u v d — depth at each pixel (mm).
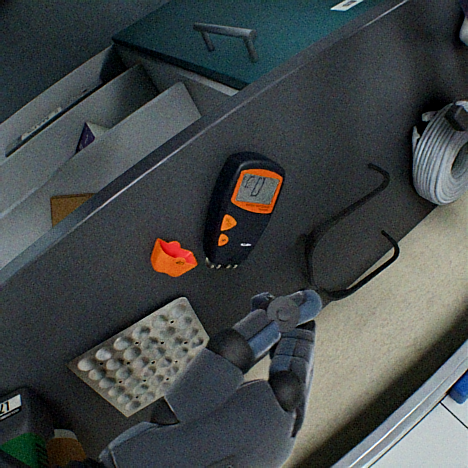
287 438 156
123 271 389
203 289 464
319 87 401
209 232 406
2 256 581
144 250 390
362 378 539
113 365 444
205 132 358
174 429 136
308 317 180
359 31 389
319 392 550
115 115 820
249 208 399
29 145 750
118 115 824
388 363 538
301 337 183
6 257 586
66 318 379
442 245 629
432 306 567
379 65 429
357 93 434
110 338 415
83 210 347
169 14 856
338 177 491
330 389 547
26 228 582
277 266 516
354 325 601
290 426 156
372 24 393
